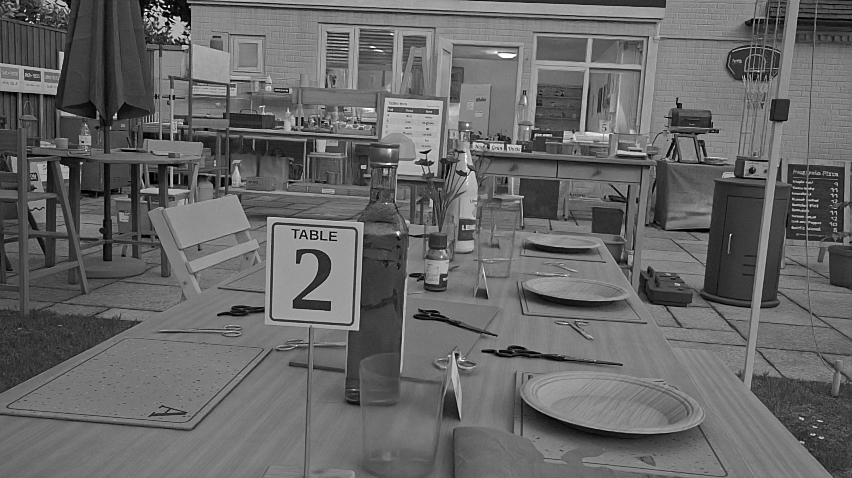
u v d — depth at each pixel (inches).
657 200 366.48
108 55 186.59
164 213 75.43
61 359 129.67
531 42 405.03
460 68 657.05
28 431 29.47
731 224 198.99
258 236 269.09
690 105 443.87
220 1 419.42
